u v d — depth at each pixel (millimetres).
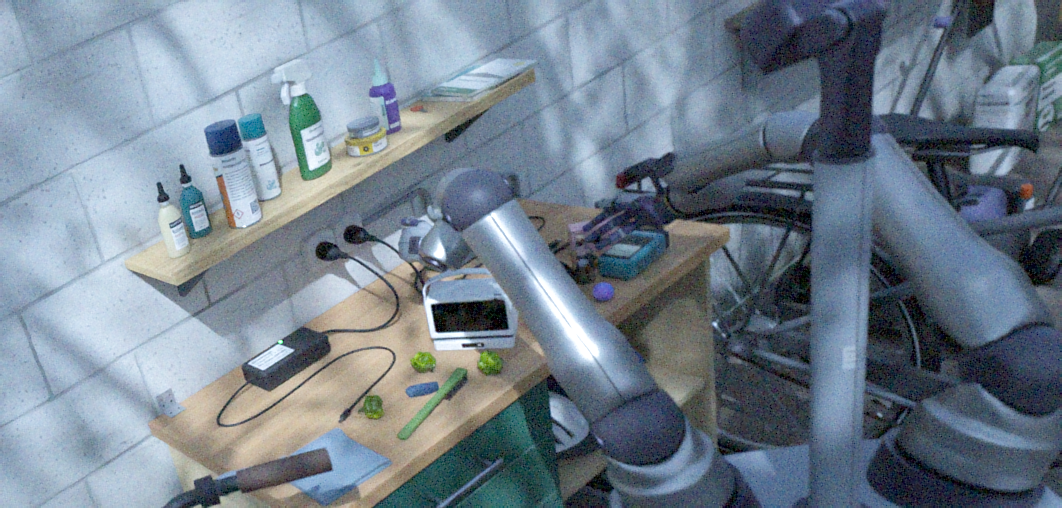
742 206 2246
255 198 1784
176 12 1769
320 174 1900
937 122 1923
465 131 2239
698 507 1271
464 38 2163
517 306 1323
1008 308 1162
